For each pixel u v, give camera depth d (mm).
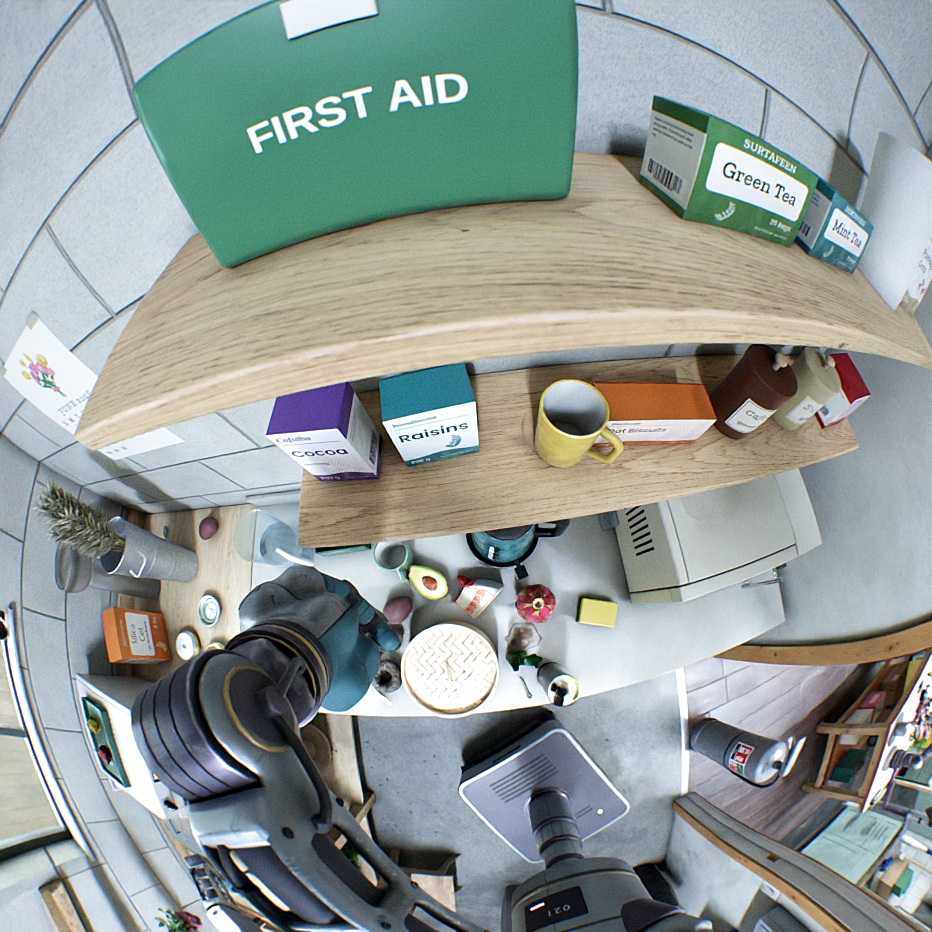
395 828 1033
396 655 703
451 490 425
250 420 537
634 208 149
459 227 145
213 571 827
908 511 218
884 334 99
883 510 305
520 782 944
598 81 142
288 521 877
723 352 479
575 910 177
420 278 127
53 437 426
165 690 93
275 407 338
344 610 270
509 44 68
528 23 54
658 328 117
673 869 509
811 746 713
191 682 97
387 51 69
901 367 214
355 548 785
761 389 314
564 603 719
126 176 130
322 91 82
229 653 136
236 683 112
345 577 796
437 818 1061
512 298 116
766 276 119
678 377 467
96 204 132
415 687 592
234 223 132
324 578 334
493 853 922
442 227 147
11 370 211
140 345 145
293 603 266
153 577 676
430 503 421
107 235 174
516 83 89
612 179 172
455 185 140
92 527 450
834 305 110
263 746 97
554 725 1074
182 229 216
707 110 134
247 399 132
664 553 532
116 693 436
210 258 180
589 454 399
